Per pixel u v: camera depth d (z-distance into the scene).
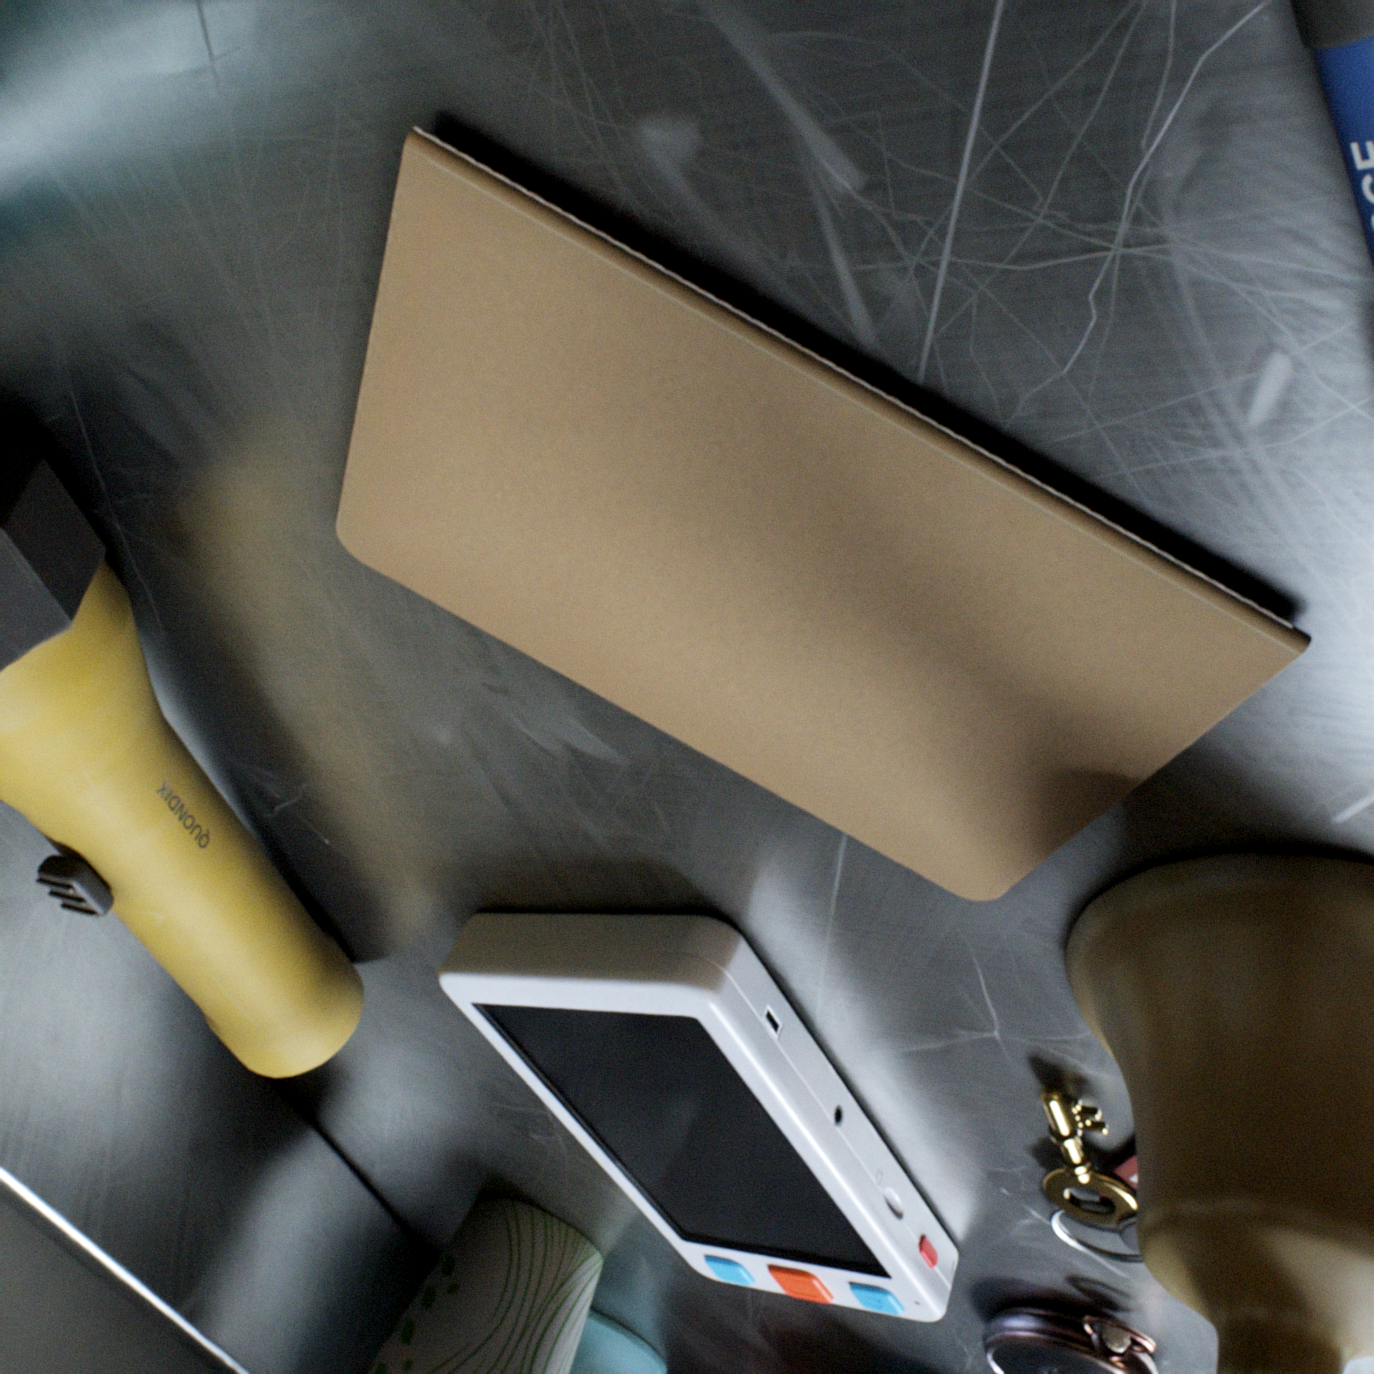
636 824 0.277
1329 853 0.209
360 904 0.352
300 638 0.275
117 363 0.236
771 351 0.176
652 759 0.259
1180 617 0.182
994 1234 0.348
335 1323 0.509
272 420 0.232
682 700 0.237
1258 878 0.212
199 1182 0.446
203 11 0.179
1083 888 0.237
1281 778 0.202
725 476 0.195
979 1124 0.310
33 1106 0.389
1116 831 0.224
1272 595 0.180
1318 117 0.138
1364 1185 0.190
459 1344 0.432
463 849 0.311
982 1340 0.379
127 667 0.272
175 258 0.213
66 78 0.196
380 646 0.267
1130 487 0.177
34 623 0.246
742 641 0.219
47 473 0.252
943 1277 0.351
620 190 0.174
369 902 0.349
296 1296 0.489
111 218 0.212
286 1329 0.485
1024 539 0.182
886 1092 0.316
